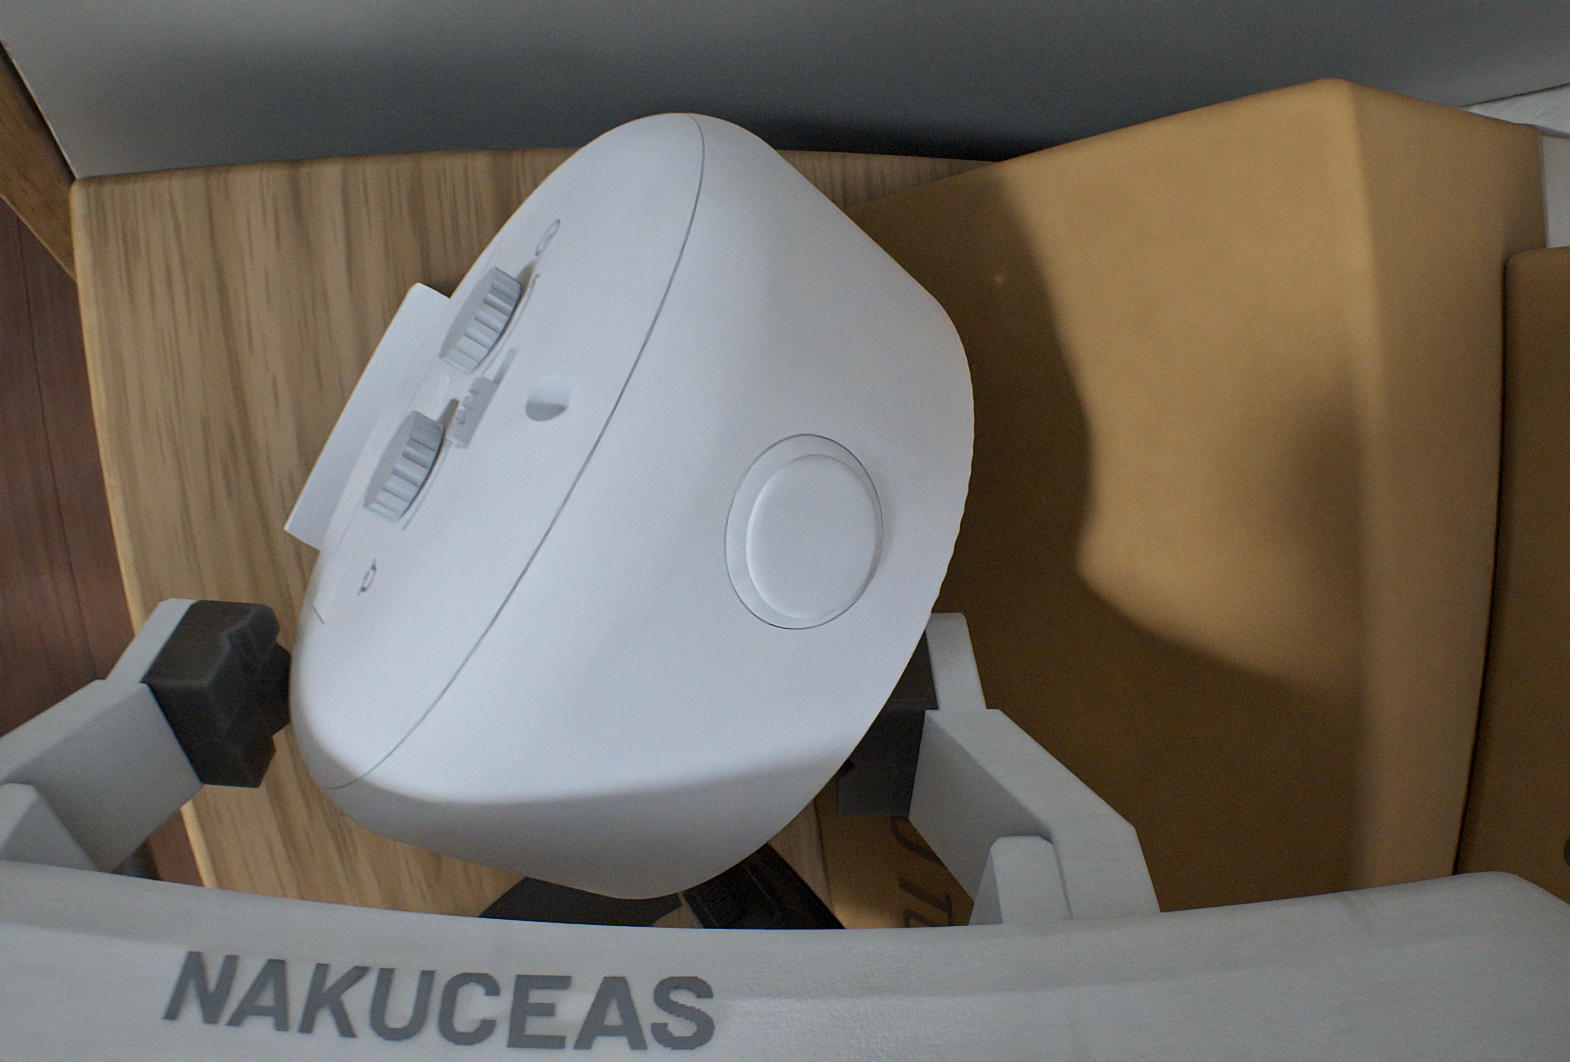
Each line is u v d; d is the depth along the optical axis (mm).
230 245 132
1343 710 94
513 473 73
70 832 88
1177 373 104
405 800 81
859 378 86
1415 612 94
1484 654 110
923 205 131
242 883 138
